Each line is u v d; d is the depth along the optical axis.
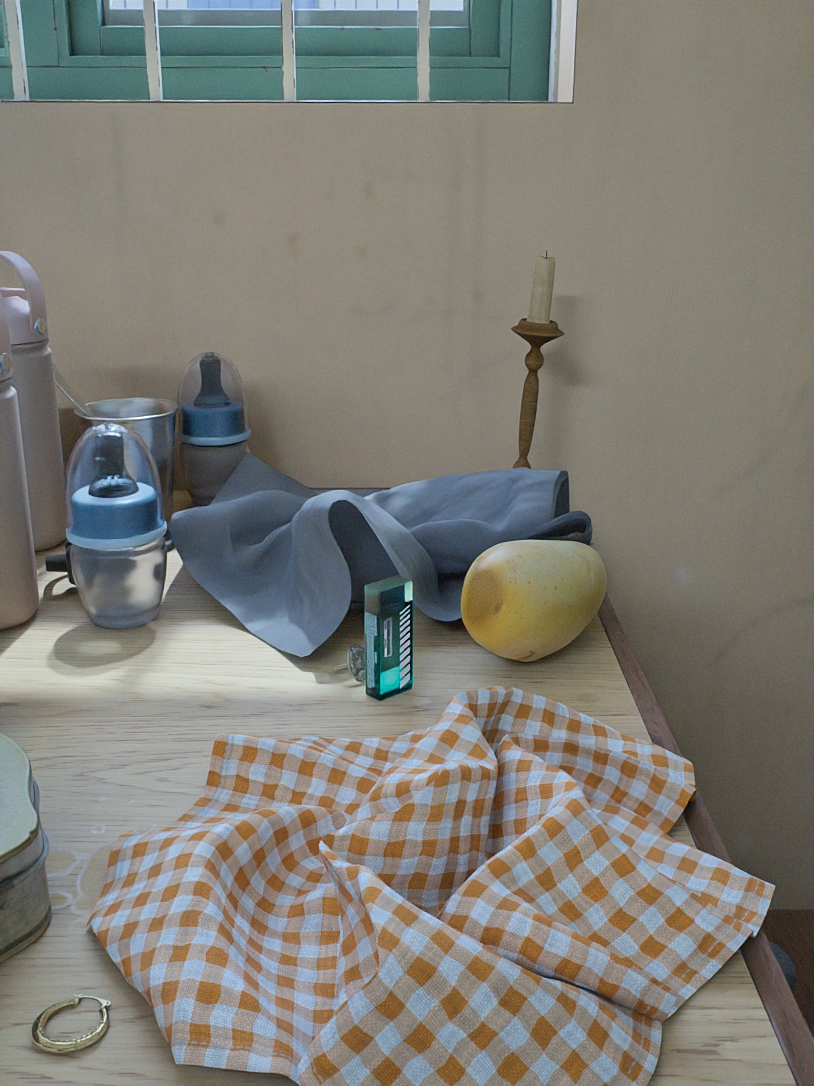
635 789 0.486
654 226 0.907
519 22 1.005
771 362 0.942
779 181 0.896
